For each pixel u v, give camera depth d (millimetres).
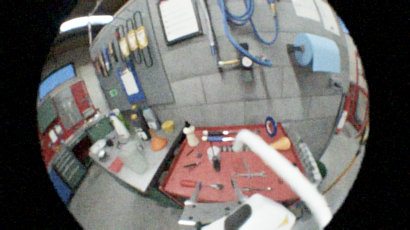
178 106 780
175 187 416
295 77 475
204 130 765
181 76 652
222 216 101
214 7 400
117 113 867
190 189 398
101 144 791
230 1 366
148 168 487
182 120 838
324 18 178
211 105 712
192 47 544
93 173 1361
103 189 1055
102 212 659
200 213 112
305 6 215
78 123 1612
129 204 902
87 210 537
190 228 90
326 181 533
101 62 662
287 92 534
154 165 502
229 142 609
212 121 774
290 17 312
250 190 330
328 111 478
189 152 593
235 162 477
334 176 487
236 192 170
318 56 239
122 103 897
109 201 877
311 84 454
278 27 372
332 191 359
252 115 674
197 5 408
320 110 504
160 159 536
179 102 757
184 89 695
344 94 327
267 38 424
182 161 554
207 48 530
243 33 450
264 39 432
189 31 490
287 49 410
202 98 699
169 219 766
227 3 375
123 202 915
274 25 373
